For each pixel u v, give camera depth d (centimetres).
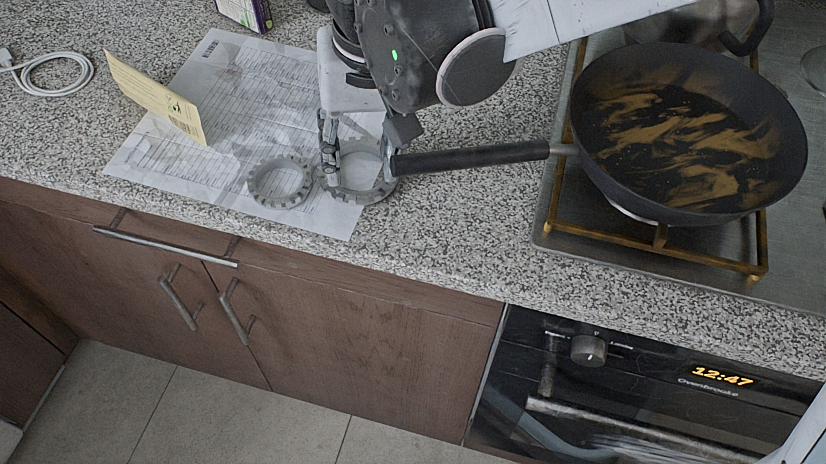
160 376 150.0
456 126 75.5
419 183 70.5
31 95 77.5
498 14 35.2
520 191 70.1
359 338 95.8
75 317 130.4
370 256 65.3
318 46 51.9
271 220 67.5
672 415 80.1
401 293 79.0
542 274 64.2
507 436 106.8
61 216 88.8
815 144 73.7
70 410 145.1
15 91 77.8
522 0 32.4
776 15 87.0
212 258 76.1
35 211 89.7
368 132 74.7
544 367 77.3
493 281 63.6
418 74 35.1
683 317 61.6
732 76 68.8
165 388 148.5
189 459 139.4
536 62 82.0
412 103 37.0
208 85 78.8
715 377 68.2
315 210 68.2
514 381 85.4
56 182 71.2
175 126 73.4
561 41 30.7
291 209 68.3
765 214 65.3
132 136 73.9
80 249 97.2
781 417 72.0
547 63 81.9
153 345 131.7
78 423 143.5
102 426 143.2
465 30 35.0
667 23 72.1
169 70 80.3
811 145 73.6
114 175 70.6
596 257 64.6
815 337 60.6
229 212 68.0
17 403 128.5
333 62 50.4
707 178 64.4
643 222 67.2
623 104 70.2
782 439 76.9
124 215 80.2
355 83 51.5
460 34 34.9
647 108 69.9
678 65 70.8
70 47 82.5
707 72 70.1
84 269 104.3
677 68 71.0
